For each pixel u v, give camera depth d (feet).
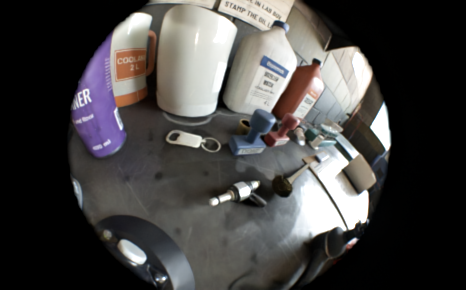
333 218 0.385
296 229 0.323
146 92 0.687
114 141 0.299
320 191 0.530
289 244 0.271
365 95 2.840
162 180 0.332
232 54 1.024
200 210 0.304
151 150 0.401
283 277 0.165
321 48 1.063
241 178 0.448
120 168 0.290
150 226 0.206
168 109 0.608
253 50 0.603
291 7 0.562
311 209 0.413
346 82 1.822
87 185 0.170
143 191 0.278
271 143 0.693
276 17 0.704
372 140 2.775
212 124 0.695
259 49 0.590
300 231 0.317
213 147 0.536
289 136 0.922
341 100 2.410
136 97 0.583
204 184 0.376
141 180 0.300
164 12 0.456
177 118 0.625
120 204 0.213
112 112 0.260
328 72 1.483
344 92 2.140
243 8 0.607
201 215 0.294
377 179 1.817
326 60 1.256
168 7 0.424
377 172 1.897
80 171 0.172
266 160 0.593
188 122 0.629
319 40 0.944
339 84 1.826
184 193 0.328
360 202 0.531
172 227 0.238
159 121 0.551
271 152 0.670
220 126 0.707
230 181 0.420
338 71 1.487
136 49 0.377
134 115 0.516
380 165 1.770
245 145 0.508
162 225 0.231
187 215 0.280
